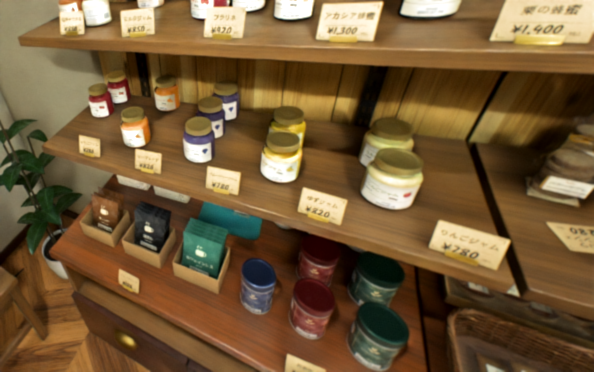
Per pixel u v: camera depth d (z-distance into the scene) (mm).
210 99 751
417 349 636
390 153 516
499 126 596
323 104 734
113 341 1153
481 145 605
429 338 647
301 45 435
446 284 693
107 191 991
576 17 321
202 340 923
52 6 1040
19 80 1377
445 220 497
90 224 1025
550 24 330
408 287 725
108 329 1101
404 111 658
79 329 1344
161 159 734
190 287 808
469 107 602
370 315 597
